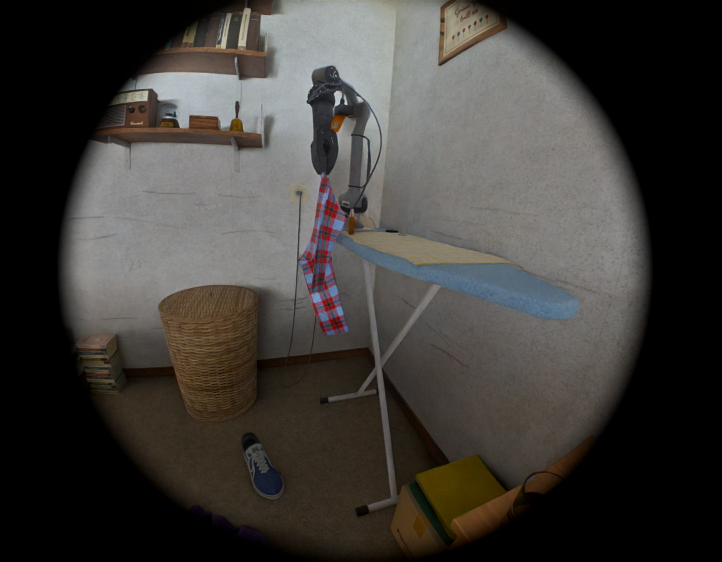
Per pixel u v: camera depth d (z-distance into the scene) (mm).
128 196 1046
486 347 760
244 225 1251
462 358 859
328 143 732
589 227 481
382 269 1450
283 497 784
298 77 1143
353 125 1287
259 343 1438
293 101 1168
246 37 882
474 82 754
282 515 722
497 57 654
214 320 914
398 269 538
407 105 1147
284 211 1294
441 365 968
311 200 1323
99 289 1094
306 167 1271
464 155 827
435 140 969
